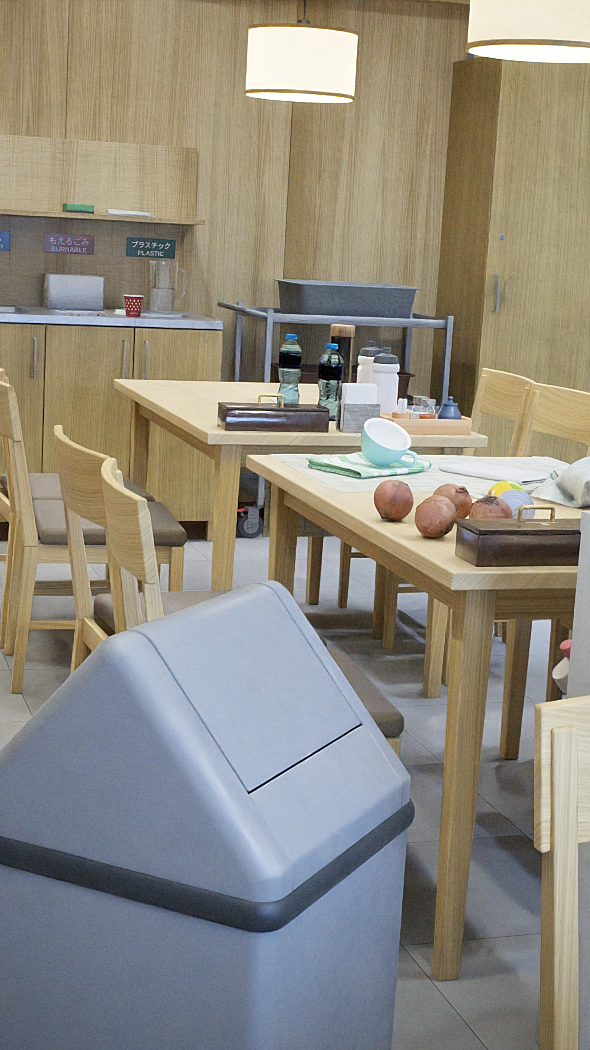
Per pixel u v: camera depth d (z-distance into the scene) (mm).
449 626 4460
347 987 1687
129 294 6521
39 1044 1637
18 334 5897
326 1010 1644
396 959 1811
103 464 2881
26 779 1596
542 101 6378
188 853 1523
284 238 6687
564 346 6613
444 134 6804
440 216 6870
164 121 6448
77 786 1569
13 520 4555
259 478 6341
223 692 1600
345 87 4403
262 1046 1527
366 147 6715
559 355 6614
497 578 2552
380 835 1699
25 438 5979
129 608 2986
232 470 4065
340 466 3423
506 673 3877
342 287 6347
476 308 6535
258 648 1696
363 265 6811
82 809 1571
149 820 1537
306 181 6668
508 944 2890
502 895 3101
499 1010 2644
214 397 4745
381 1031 1798
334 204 6722
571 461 6724
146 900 1546
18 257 6363
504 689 3889
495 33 2938
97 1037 1602
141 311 6441
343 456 3561
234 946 1514
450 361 6791
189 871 1525
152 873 1544
